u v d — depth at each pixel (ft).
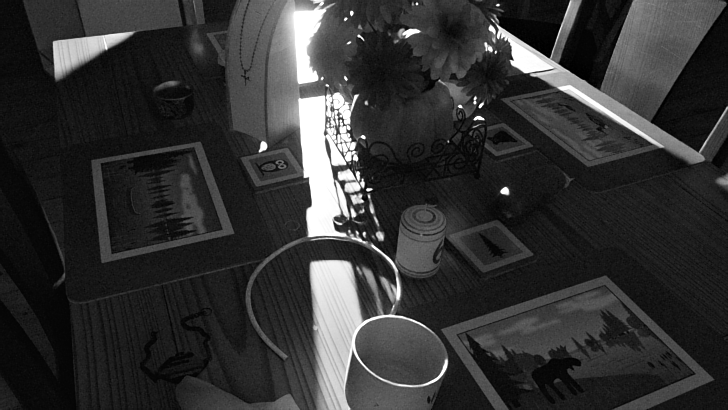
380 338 1.798
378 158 2.874
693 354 1.983
